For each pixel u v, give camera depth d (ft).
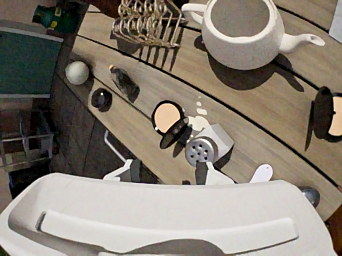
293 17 0.542
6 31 3.440
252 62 0.582
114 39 1.254
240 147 0.795
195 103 0.914
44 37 5.005
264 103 0.708
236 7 0.654
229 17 0.707
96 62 1.418
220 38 0.541
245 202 0.263
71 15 4.603
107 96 1.257
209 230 0.212
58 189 0.273
